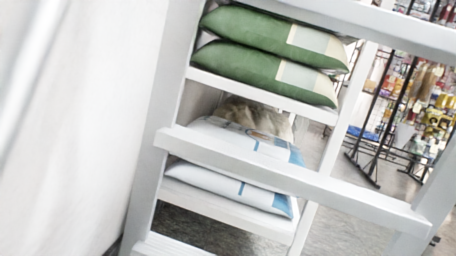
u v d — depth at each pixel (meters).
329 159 0.872
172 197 0.934
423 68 2.978
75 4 0.438
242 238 1.379
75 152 0.566
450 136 2.153
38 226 0.527
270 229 0.911
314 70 0.921
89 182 0.659
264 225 0.918
